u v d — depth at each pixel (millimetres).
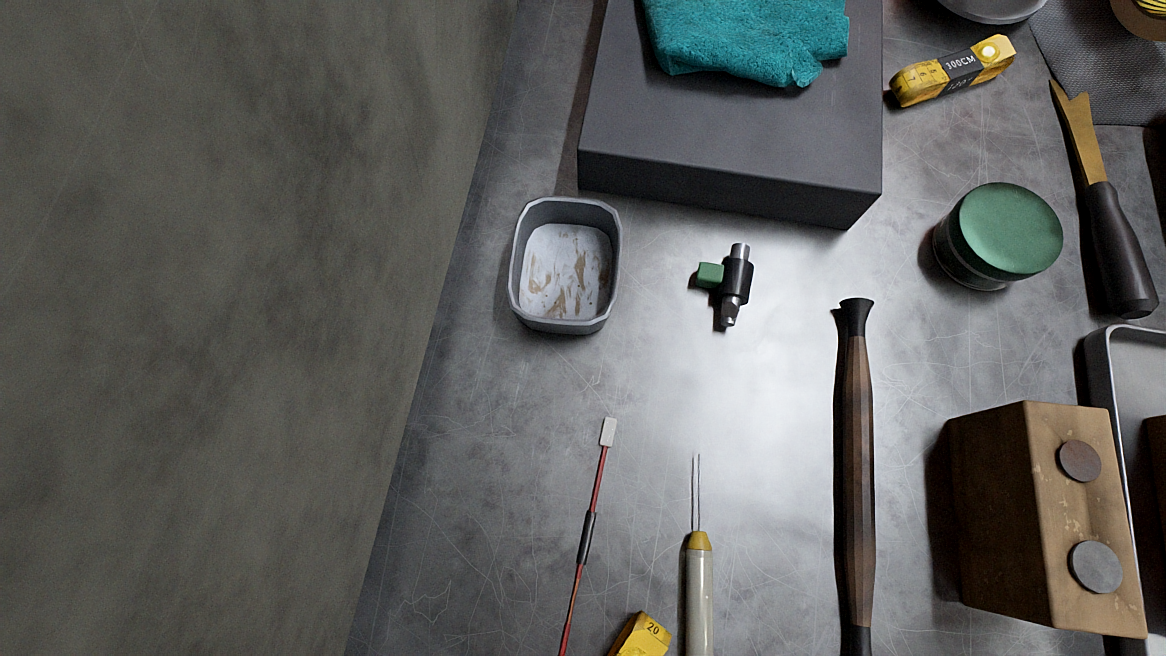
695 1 390
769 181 374
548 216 400
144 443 143
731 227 414
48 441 118
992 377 380
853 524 335
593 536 346
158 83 131
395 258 281
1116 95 455
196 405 160
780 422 369
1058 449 297
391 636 327
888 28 475
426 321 342
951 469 361
